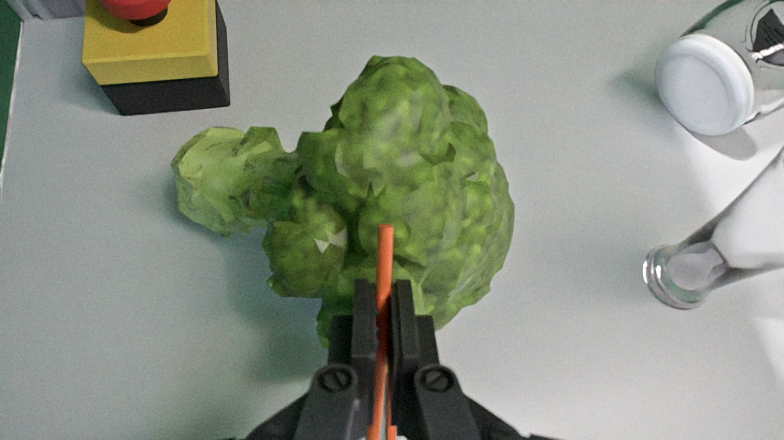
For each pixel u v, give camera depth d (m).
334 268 0.201
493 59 0.384
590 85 0.381
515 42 0.392
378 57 0.212
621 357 0.306
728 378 0.306
